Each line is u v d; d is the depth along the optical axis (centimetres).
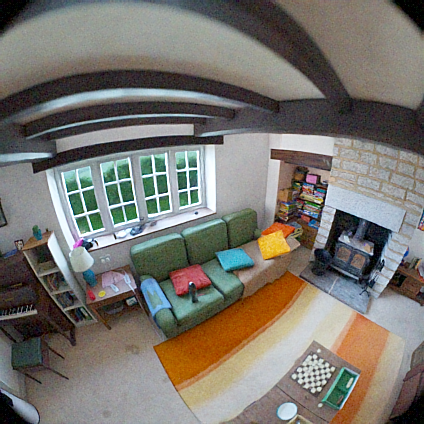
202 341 145.5
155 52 33.1
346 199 180.6
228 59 41.2
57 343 100.0
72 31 11.0
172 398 82.5
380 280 141.6
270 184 293.8
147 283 162.3
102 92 40.2
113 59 30.5
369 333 102.8
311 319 153.7
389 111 35.8
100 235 179.5
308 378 65.6
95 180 157.9
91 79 34.1
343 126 60.7
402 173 101.4
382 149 118.3
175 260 193.5
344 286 183.0
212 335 152.6
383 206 133.8
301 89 60.4
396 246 120.4
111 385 80.8
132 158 176.8
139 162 184.9
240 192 265.2
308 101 71.8
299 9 11.8
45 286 102.7
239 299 200.6
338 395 41.1
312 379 63.6
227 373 109.3
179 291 158.4
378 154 124.9
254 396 82.6
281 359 115.5
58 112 54.6
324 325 140.3
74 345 106.6
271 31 16.5
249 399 80.4
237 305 191.4
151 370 108.5
